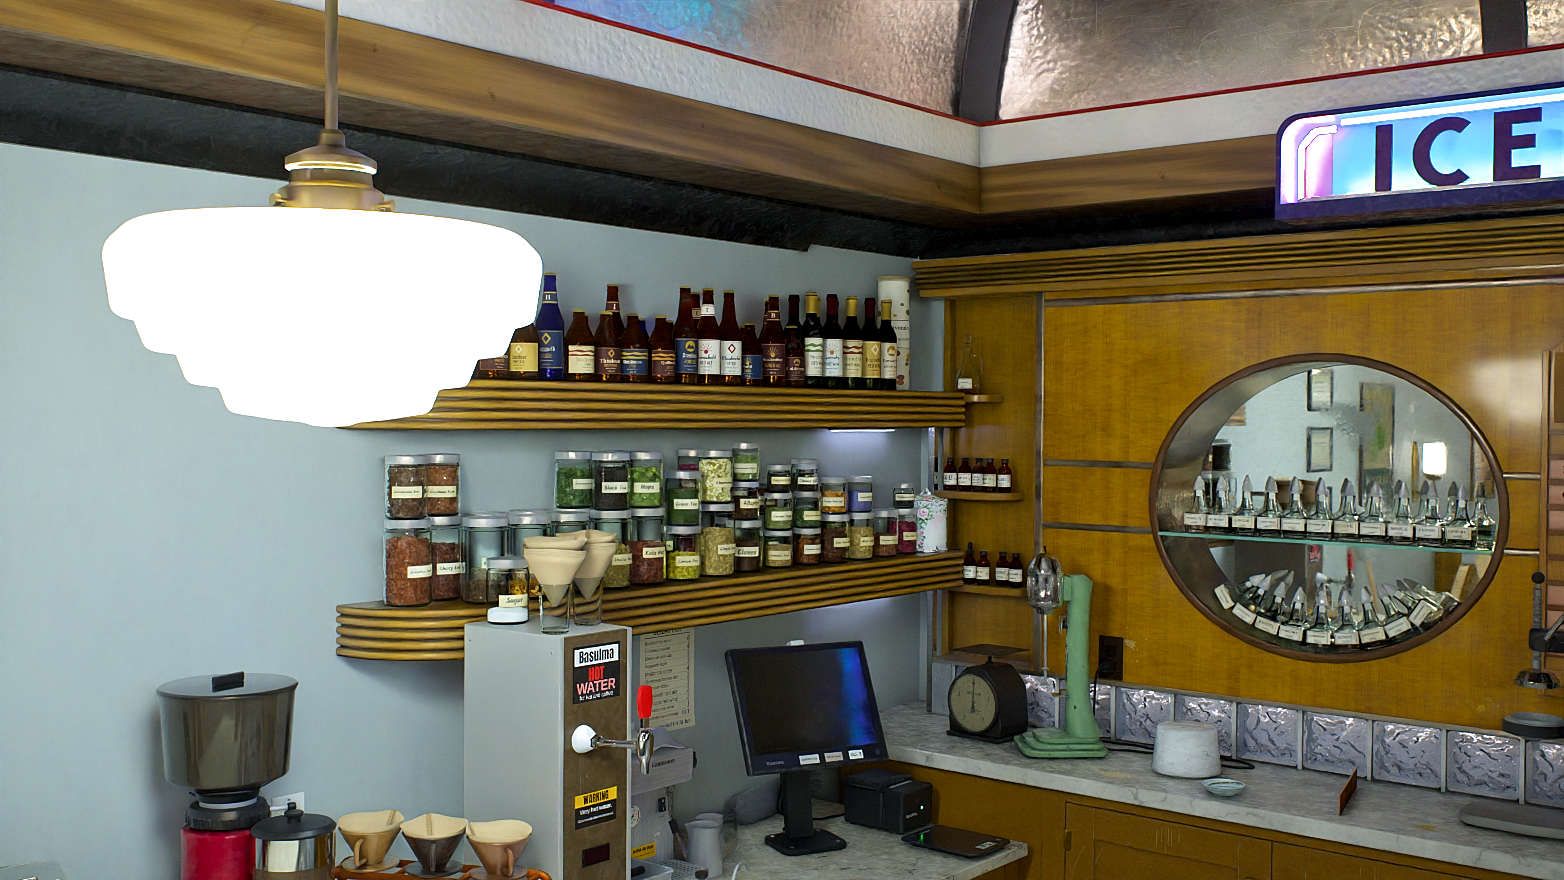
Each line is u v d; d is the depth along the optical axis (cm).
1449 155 327.5
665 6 321.8
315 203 166.3
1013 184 398.5
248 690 258.1
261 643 290.3
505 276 163.1
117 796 269.1
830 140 355.0
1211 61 370.4
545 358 318.9
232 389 163.9
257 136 279.2
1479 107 316.2
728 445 392.1
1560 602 332.8
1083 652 388.5
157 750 274.6
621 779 290.7
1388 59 345.0
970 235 442.7
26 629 256.5
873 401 398.2
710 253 385.7
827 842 364.6
